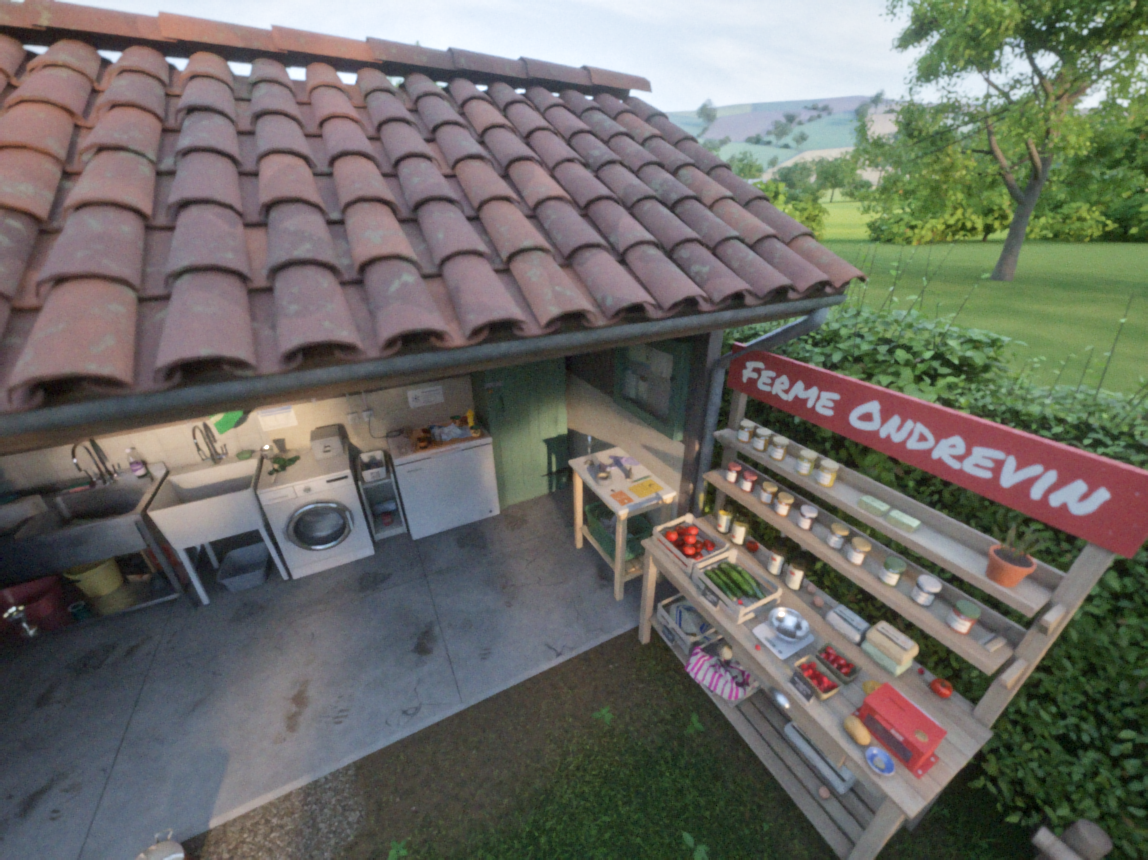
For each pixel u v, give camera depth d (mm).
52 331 817
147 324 961
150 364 892
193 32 1684
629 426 3311
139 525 2759
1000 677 1389
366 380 1122
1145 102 10565
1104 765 1539
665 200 1836
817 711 1653
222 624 3036
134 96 1385
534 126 1926
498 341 1211
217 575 3238
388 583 3358
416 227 1406
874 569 1817
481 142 1902
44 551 2570
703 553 2414
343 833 2002
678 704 2512
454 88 2088
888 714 1508
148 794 2132
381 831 2007
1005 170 15219
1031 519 1737
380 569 3492
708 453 2627
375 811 2076
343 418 3652
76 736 2376
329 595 3259
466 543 3752
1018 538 1785
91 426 906
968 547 1555
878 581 1758
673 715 2457
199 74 1585
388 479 3612
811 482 1910
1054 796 1690
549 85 2550
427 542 3771
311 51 1853
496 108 2150
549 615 3070
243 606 3175
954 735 1565
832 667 1759
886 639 1762
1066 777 1652
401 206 1439
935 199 15624
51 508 2858
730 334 2853
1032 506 1321
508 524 3972
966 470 1455
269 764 2250
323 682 2649
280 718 2459
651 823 2021
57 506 2900
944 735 1443
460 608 3136
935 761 1489
